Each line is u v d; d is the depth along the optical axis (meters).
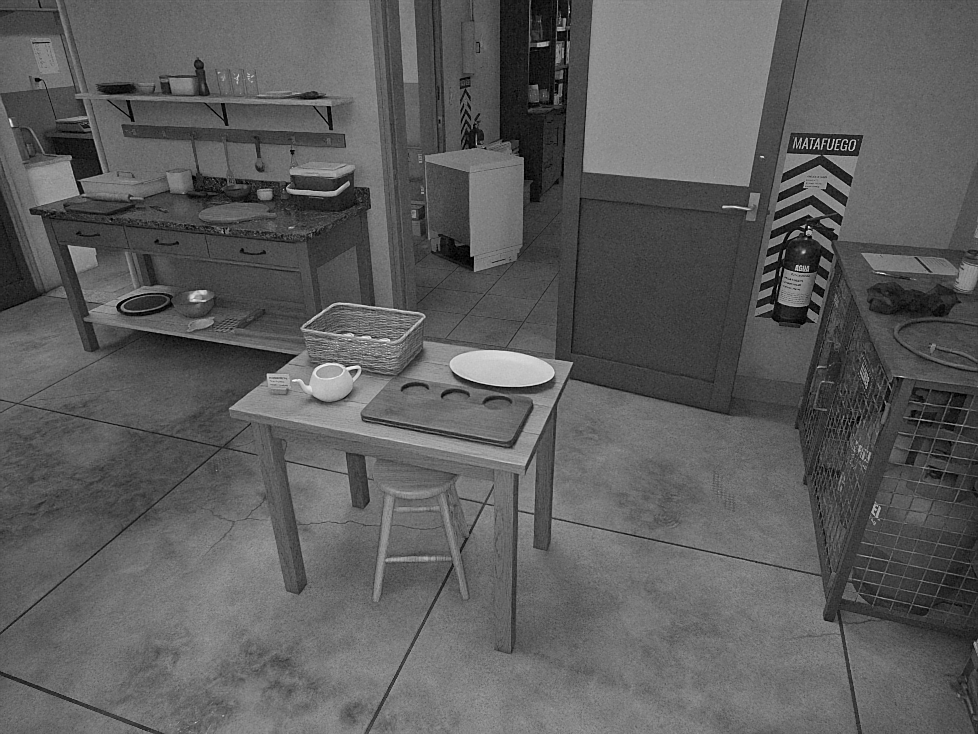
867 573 2.150
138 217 3.373
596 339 3.446
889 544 2.054
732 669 1.991
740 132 2.719
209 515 2.642
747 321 3.232
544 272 5.156
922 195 2.757
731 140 2.748
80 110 6.467
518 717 1.861
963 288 2.187
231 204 3.531
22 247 4.618
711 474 2.845
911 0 2.488
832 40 2.622
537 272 5.158
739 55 2.606
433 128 5.510
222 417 3.301
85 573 2.368
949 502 1.847
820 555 2.312
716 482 2.795
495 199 5.043
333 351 2.097
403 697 1.920
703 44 2.649
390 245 3.692
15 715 1.882
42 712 1.890
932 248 2.656
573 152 3.071
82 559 2.431
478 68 5.747
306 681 1.970
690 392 3.302
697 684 1.947
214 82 3.599
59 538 2.532
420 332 2.170
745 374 3.356
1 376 3.714
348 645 2.082
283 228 3.162
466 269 5.238
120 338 4.150
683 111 2.788
